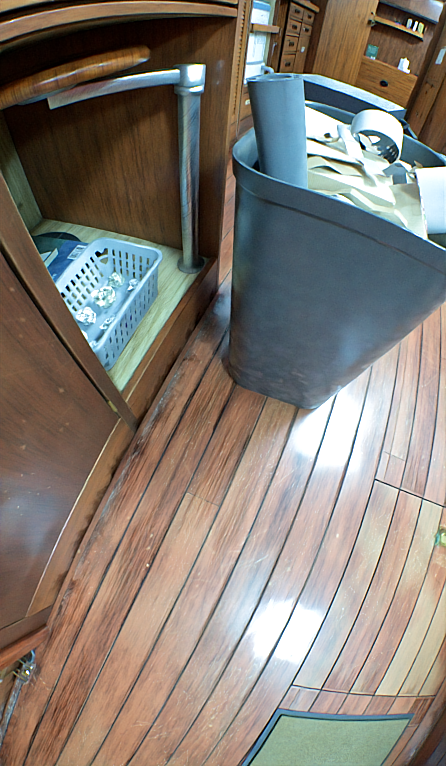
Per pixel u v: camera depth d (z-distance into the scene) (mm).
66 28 103
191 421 648
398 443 658
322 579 536
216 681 439
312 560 551
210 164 447
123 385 540
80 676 412
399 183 294
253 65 919
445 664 435
